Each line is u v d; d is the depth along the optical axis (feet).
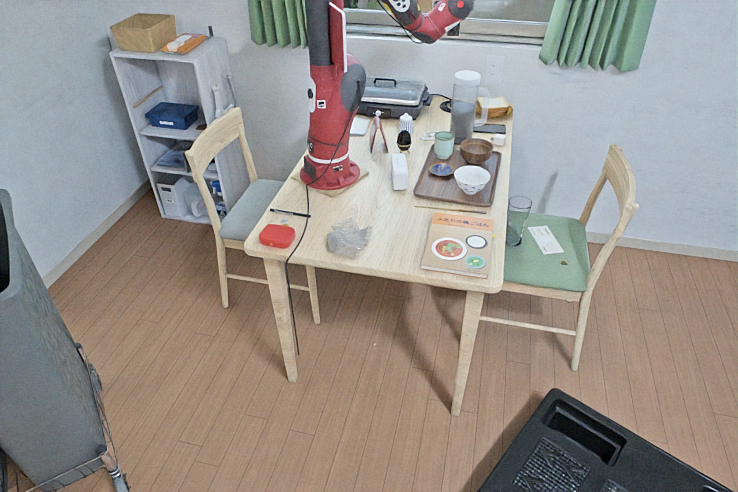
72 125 7.993
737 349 6.868
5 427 4.405
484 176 5.650
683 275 7.981
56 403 4.553
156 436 6.007
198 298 7.736
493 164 6.120
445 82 7.582
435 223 5.185
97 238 8.846
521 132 7.773
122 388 6.523
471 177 5.743
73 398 4.713
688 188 7.686
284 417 6.176
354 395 6.398
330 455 5.799
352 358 6.838
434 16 5.407
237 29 7.848
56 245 8.024
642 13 6.195
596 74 7.017
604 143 7.573
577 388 6.434
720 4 6.200
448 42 7.277
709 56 6.564
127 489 5.496
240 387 6.511
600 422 5.550
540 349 6.911
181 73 8.478
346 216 5.386
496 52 7.153
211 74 7.679
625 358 6.778
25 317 3.994
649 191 7.861
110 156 8.908
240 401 6.354
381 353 6.895
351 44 7.570
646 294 7.676
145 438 5.989
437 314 7.423
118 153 9.093
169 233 8.968
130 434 6.031
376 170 6.082
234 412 6.237
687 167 7.498
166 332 7.229
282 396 6.401
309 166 5.774
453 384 6.503
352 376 6.617
